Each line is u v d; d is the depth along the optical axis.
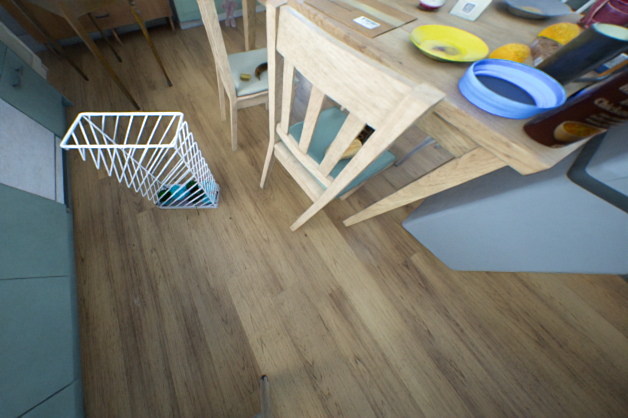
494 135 0.339
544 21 0.543
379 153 0.302
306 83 1.606
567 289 0.872
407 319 0.817
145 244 0.966
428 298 0.854
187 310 0.831
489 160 0.378
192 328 0.800
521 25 0.531
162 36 1.984
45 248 0.761
